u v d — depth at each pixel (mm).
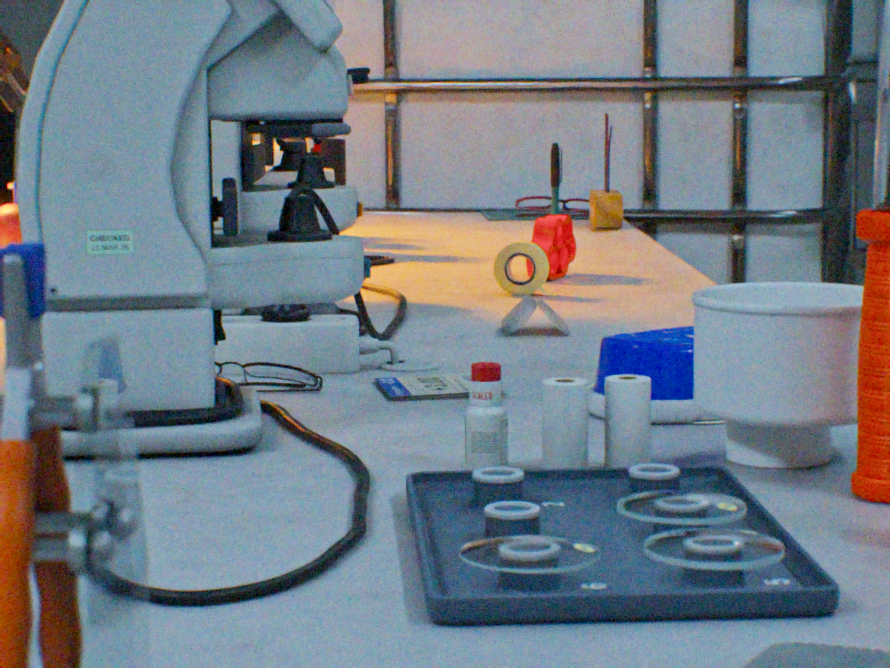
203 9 1246
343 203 1813
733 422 1202
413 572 988
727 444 1249
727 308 1188
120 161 1253
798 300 1283
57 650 608
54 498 593
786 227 3267
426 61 3336
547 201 3323
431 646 865
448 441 1316
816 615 902
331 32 1248
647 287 2146
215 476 1214
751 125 3239
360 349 1612
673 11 3248
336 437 1333
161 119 1252
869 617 903
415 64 3340
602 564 984
